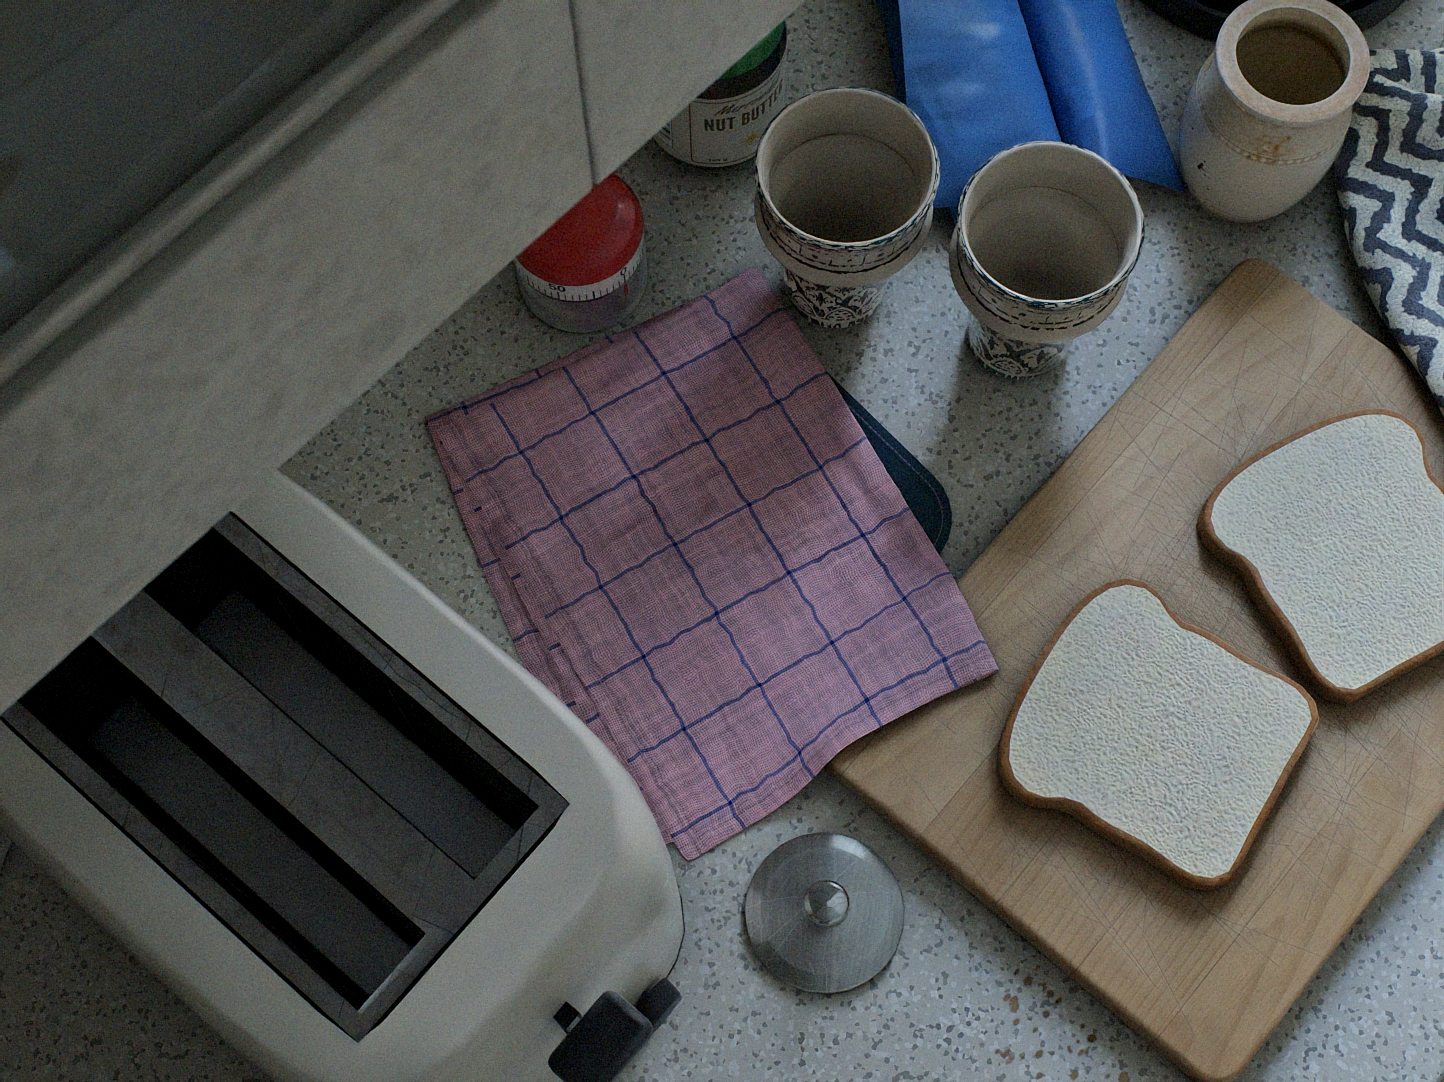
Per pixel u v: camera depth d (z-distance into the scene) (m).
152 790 0.758
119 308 0.279
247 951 0.667
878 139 0.894
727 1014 0.847
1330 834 0.854
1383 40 1.008
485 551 0.915
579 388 0.940
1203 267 0.965
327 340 0.327
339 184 0.297
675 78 0.357
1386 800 0.859
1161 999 0.831
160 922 0.671
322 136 0.288
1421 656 0.867
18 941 0.858
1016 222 0.904
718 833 0.871
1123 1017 0.836
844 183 0.922
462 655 0.702
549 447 0.929
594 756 0.690
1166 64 1.004
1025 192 0.895
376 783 0.758
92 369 0.281
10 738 0.692
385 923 0.741
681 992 0.850
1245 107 0.879
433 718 0.698
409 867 0.676
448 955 0.667
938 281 0.963
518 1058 0.687
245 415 0.324
